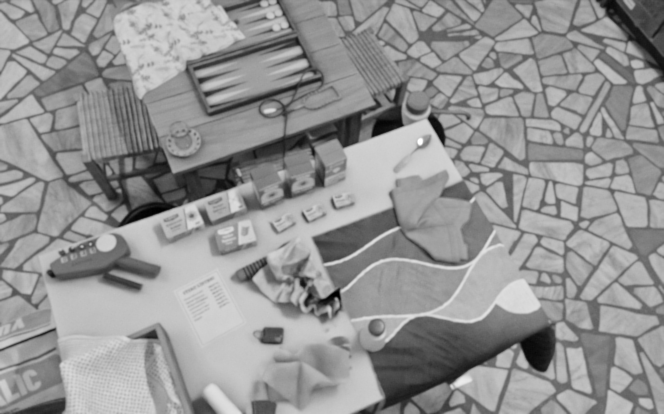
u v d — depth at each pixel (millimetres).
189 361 1429
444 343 1466
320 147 1558
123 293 1494
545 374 2204
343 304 1436
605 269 2386
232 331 1462
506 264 1557
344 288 1516
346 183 1647
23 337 1612
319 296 1428
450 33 2875
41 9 2834
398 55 2809
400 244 1573
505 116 2683
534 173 2561
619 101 2731
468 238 1588
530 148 2614
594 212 2491
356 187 1643
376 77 2379
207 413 1382
